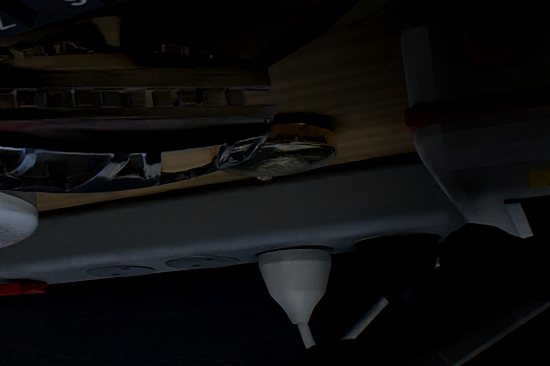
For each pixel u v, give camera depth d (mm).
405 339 163
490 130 228
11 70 227
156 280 552
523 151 226
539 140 224
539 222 304
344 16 266
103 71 238
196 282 536
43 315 592
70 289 585
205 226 456
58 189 247
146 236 474
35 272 515
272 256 445
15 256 518
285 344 498
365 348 162
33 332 593
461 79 234
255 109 256
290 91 329
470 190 260
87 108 233
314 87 325
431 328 163
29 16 196
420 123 237
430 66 239
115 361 555
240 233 445
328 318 489
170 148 246
